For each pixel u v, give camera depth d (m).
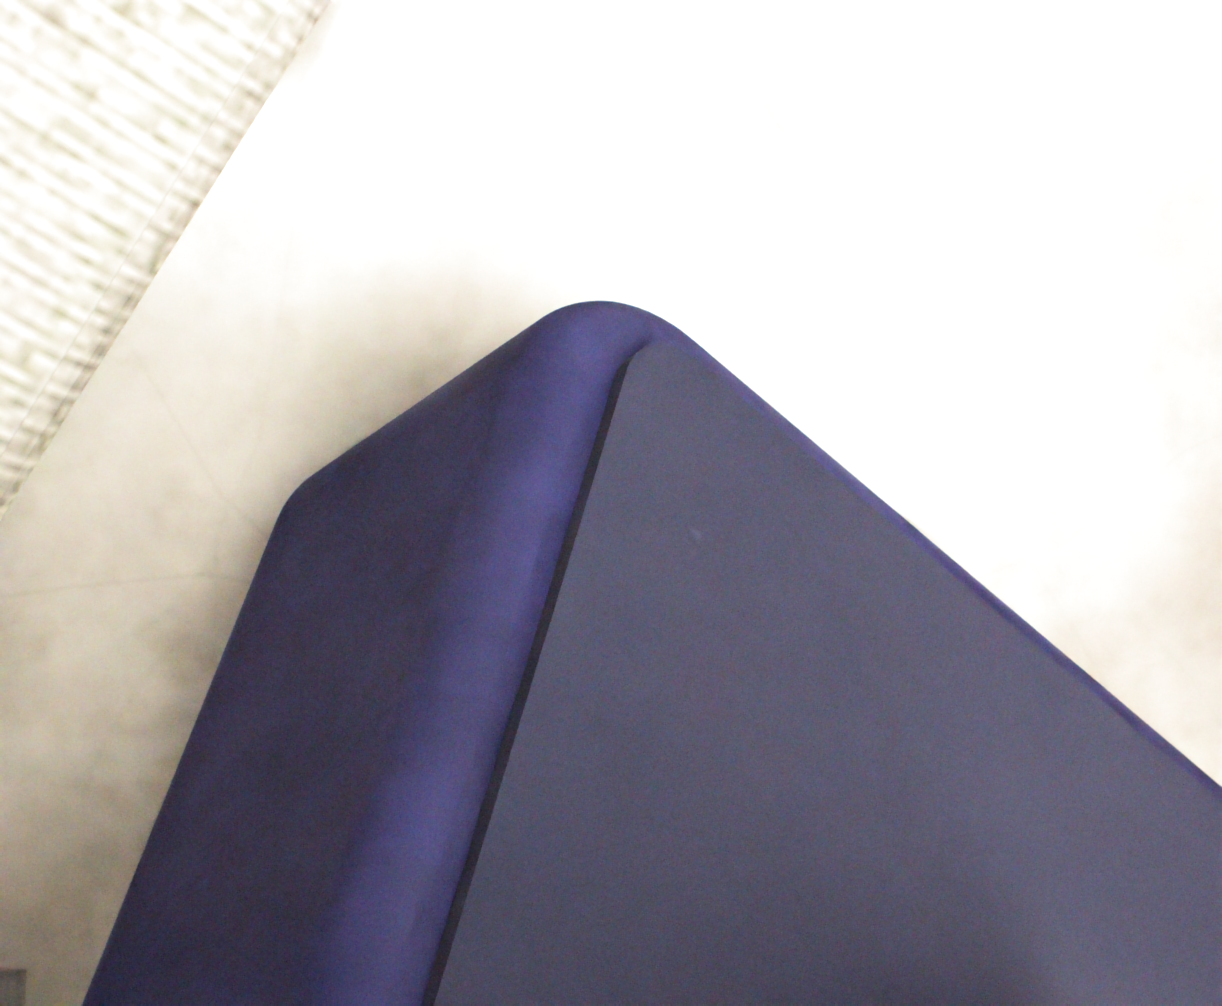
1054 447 0.153
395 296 0.140
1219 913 0.137
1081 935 0.129
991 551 0.153
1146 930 0.132
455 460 0.122
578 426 0.121
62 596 0.139
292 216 0.138
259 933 0.108
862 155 0.146
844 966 0.117
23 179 0.120
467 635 0.113
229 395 0.139
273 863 0.111
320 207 0.138
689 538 0.122
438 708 0.110
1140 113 0.150
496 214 0.141
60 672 0.140
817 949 0.117
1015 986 0.124
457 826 0.107
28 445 0.125
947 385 0.150
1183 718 0.159
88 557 0.139
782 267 0.146
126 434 0.138
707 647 0.120
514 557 0.116
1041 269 0.150
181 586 0.141
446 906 0.105
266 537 0.141
